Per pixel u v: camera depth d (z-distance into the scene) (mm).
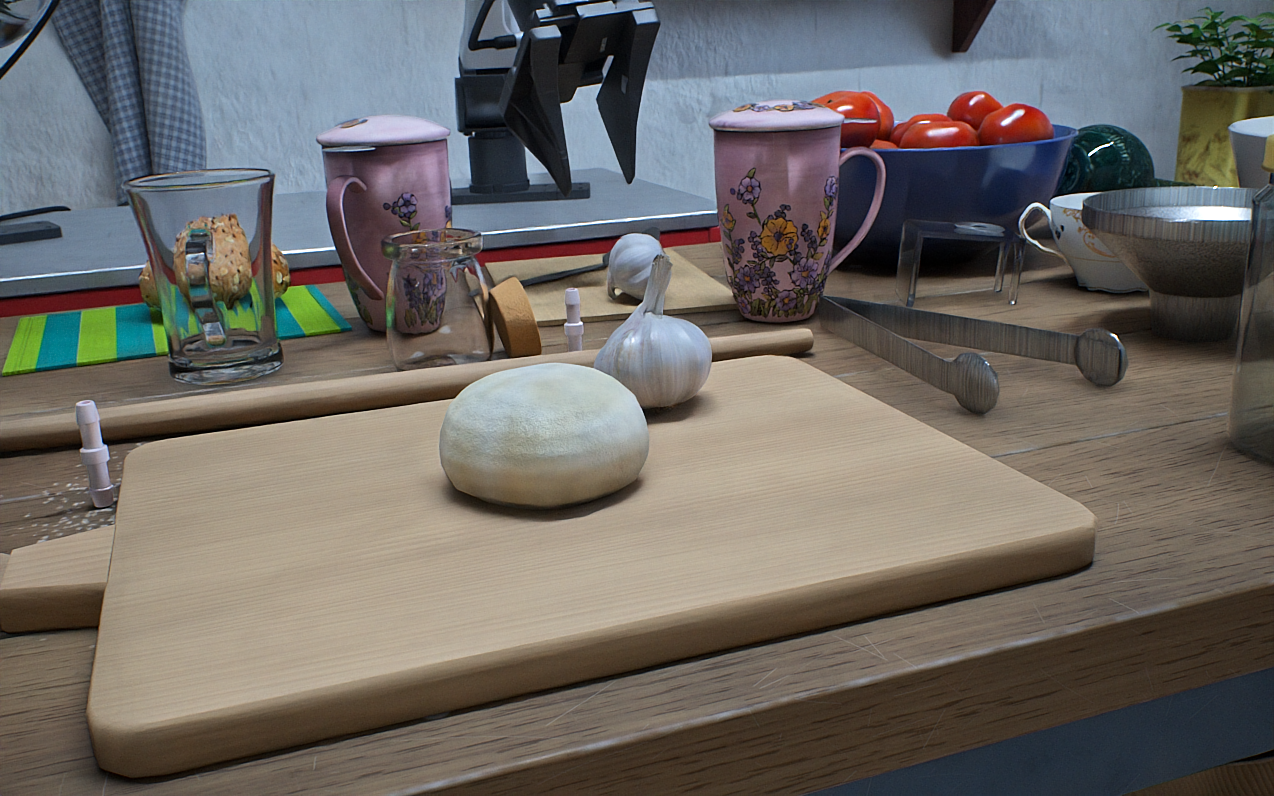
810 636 397
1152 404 615
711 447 529
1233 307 719
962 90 2603
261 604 398
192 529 463
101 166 2058
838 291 901
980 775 479
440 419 583
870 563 409
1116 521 476
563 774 340
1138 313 799
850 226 940
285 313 893
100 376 752
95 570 430
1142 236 684
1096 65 2704
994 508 451
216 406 630
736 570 408
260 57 2100
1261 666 432
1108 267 843
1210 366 675
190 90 1977
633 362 554
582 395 468
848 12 2461
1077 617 402
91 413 521
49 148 2024
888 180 901
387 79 2184
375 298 814
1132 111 2773
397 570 419
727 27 2381
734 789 363
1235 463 531
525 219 1171
